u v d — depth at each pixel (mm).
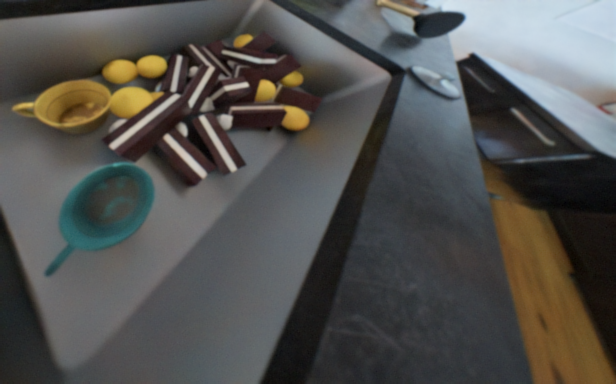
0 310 163
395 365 99
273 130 437
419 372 100
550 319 849
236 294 155
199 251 239
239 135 402
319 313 109
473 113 1130
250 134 412
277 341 109
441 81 370
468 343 114
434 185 193
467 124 302
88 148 306
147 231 257
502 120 1012
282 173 300
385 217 154
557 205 1055
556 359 752
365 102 368
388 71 413
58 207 249
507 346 118
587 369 759
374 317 110
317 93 548
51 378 164
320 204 192
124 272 226
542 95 1041
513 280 924
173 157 288
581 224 1144
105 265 226
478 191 205
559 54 2276
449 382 100
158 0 327
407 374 98
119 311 206
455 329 117
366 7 704
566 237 1175
